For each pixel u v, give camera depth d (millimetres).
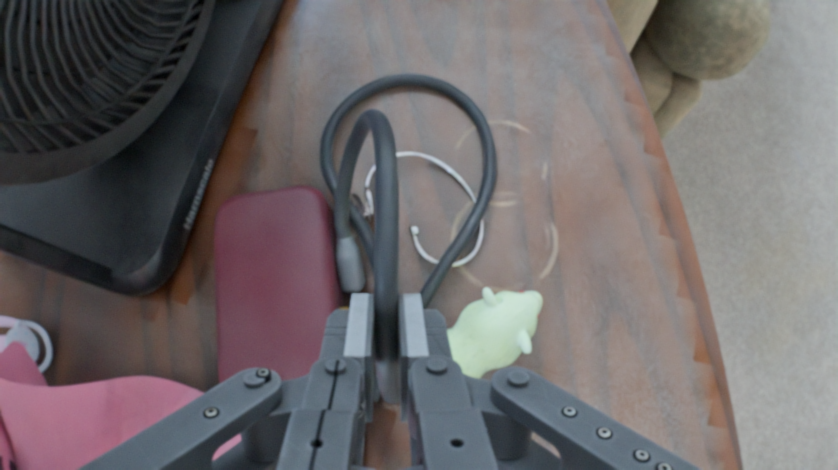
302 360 225
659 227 271
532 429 99
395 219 147
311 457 80
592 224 274
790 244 759
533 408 100
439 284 257
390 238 145
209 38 300
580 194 280
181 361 260
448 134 296
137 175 271
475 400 111
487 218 278
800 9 923
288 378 222
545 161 287
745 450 659
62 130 186
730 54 456
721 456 229
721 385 241
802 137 822
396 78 301
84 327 268
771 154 814
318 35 324
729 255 760
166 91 249
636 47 570
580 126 293
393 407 249
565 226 274
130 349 263
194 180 274
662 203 276
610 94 300
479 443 84
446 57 313
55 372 260
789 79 864
